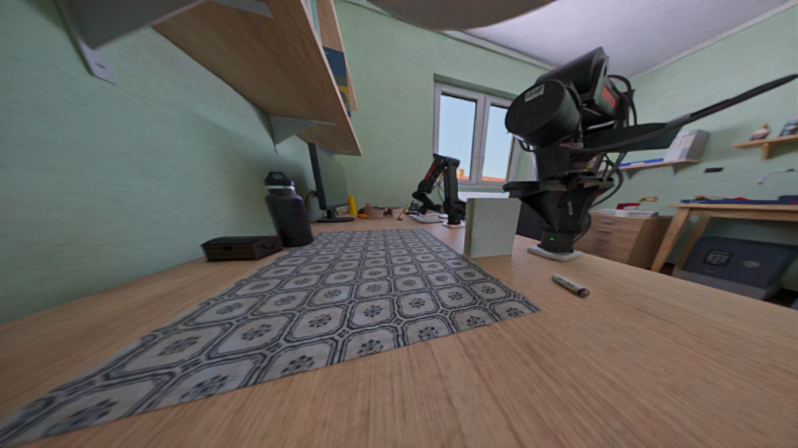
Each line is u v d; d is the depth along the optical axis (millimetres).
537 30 1415
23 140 199
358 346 144
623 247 1589
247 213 526
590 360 136
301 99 556
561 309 199
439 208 1047
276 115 665
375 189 1627
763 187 1315
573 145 209
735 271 1266
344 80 674
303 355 135
